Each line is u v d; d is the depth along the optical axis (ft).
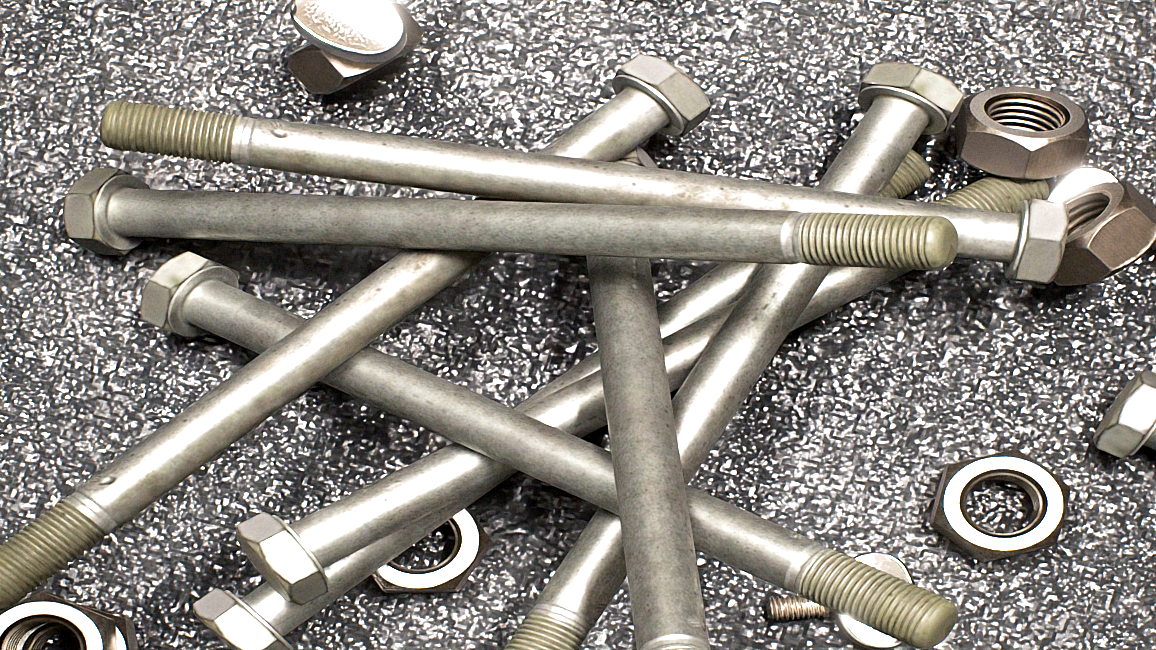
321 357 1.753
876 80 1.851
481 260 1.805
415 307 1.785
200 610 1.768
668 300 1.858
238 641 1.749
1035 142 1.842
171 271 1.848
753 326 1.771
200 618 1.762
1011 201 1.868
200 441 1.725
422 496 1.750
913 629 1.584
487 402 1.745
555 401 1.783
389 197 1.784
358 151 1.769
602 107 1.841
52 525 1.697
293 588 1.717
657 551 1.582
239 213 1.815
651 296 1.775
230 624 1.750
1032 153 1.842
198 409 1.733
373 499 1.745
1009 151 1.850
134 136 1.771
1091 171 1.897
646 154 1.886
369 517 1.740
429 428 1.759
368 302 1.766
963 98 1.862
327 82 1.879
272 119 1.784
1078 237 1.803
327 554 1.735
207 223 1.828
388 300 1.769
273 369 1.744
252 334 1.821
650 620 1.544
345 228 1.780
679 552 1.584
